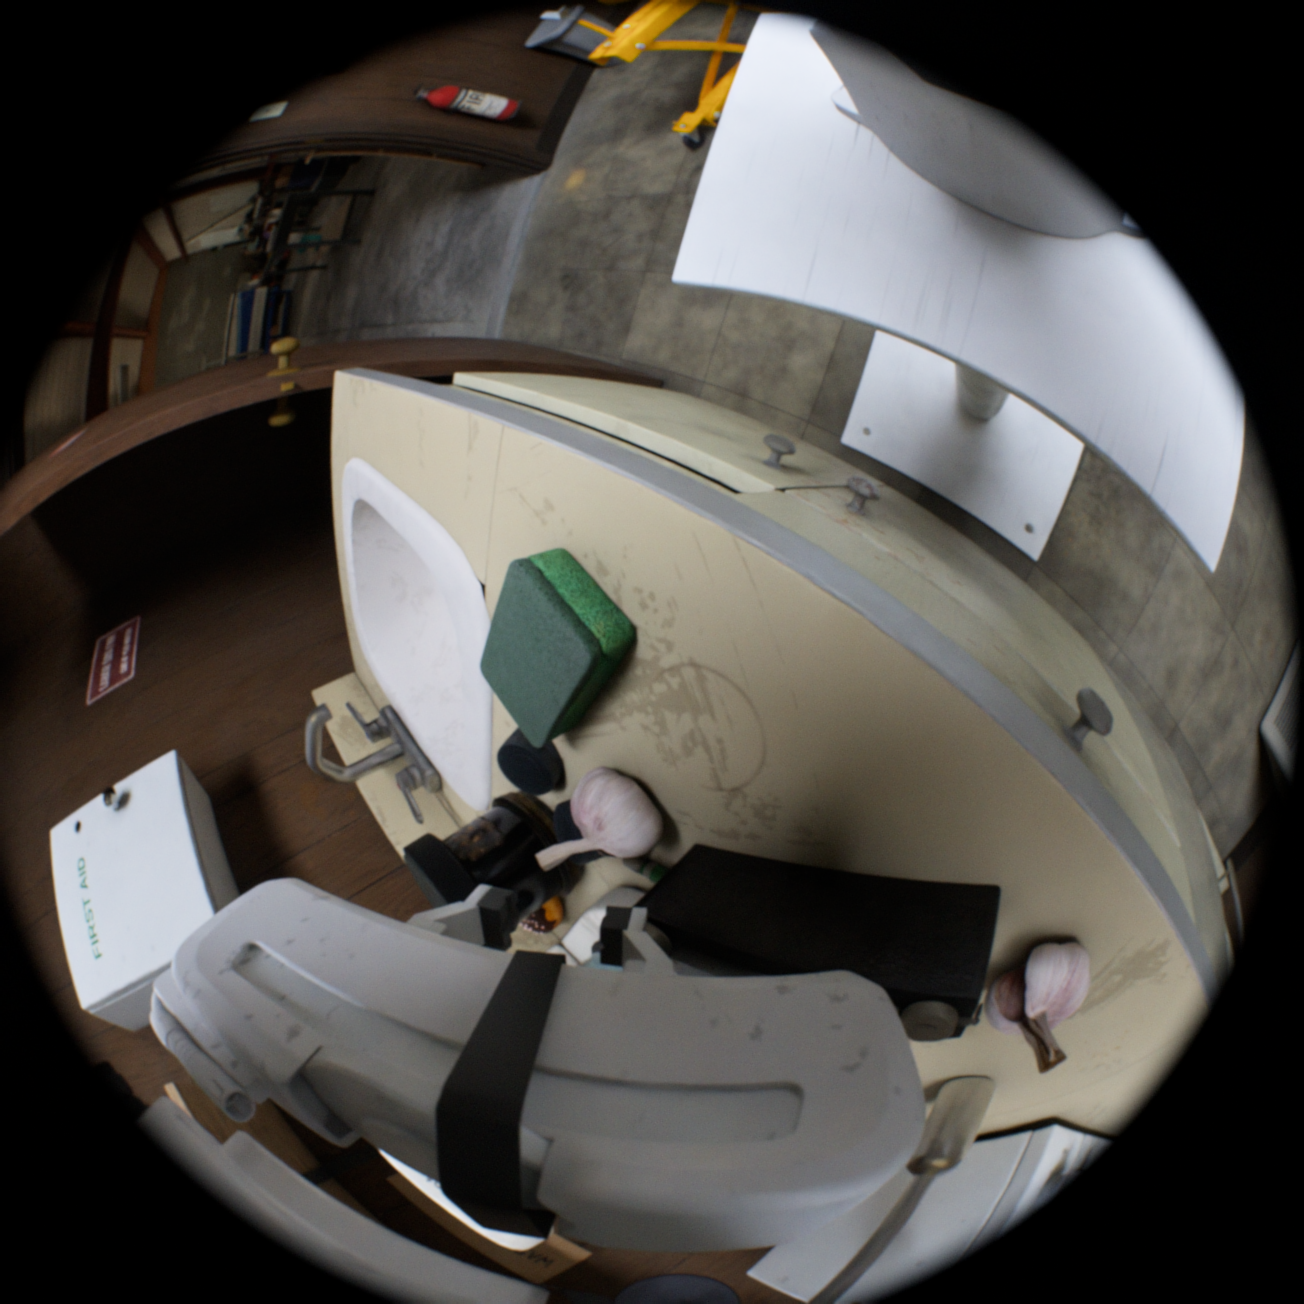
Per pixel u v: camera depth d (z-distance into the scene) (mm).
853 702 149
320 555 996
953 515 724
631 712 233
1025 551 623
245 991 54
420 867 267
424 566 582
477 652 313
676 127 482
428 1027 67
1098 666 397
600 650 193
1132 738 232
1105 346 57
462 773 449
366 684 689
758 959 149
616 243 899
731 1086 58
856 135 67
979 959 97
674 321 940
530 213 991
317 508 1189
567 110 584
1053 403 96
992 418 563
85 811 208
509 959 98
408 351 667
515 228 1060
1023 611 360
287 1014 54
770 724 178
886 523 373
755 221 139
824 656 151
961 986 91
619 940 130
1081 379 78
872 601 145
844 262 127
